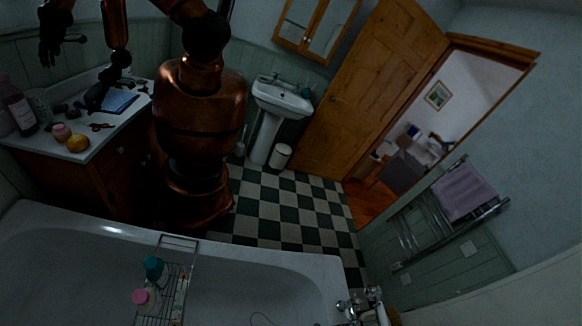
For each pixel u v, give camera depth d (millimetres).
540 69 565
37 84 343
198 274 784
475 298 501
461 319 520
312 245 1573
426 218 1135
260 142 1779
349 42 1317
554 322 265
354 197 2371
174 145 617
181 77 446
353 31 1244
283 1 1052
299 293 839
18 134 305
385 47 1188
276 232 1504
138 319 631
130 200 775
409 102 1618
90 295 577
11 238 306
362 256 1736
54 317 433
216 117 592
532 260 566
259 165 1960
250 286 922
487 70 1945
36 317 368
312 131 1773
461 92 2693
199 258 655
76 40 316
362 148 2022
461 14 1001
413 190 1367
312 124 1710
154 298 400
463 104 2887
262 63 1409
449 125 3289
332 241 1701
